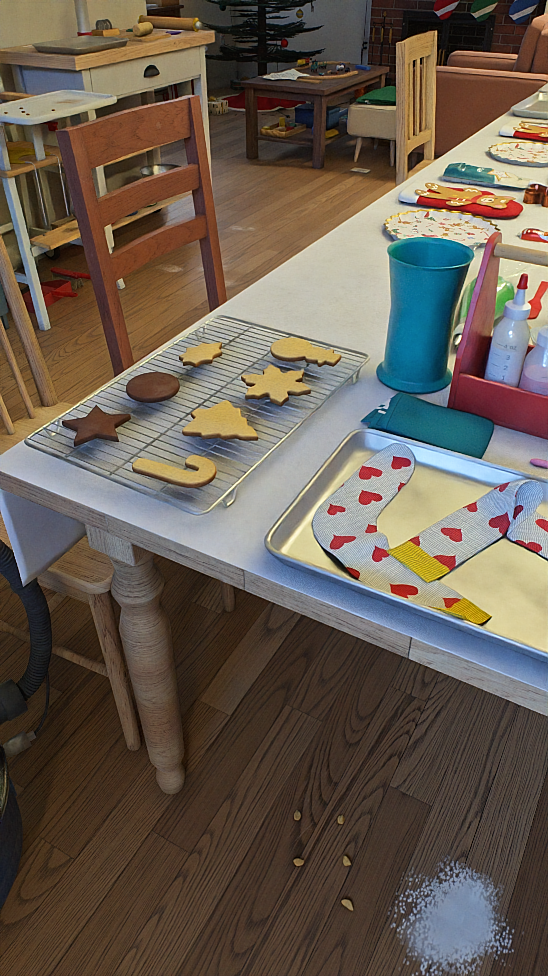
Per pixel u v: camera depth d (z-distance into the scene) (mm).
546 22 3887
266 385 897
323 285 1215
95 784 1312
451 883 1176
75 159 1321
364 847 1223
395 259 846
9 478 801
